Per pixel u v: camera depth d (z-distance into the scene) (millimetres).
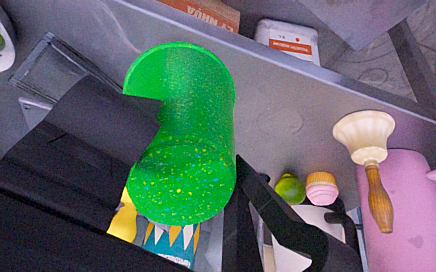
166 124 118
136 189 117
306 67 365
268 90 387
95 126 57
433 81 511
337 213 545
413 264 347
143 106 98
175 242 551
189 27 329
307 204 585
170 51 180
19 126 549
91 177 51
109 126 58
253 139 482
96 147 58
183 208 126
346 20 372
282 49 752
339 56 1162
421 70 523
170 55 175
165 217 127
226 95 168
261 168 556
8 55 389
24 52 394
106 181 52
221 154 118
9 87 459
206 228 724
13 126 552
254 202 122
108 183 52
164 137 111
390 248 374
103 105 58
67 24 347
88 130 56
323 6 361
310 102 395
